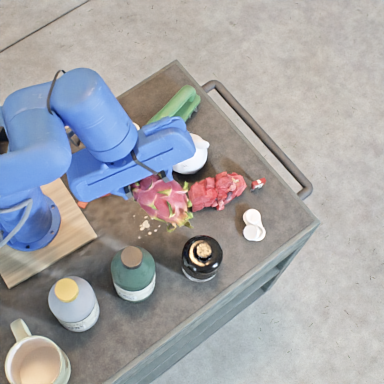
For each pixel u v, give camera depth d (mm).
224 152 1425
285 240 1358
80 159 989
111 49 2438
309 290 2139
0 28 2449
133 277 1151
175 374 2023
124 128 914
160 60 2430
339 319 2109
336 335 2090
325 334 2089
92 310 1178
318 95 2407
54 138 835
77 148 1412
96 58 2421
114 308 1291
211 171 1407
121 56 2429
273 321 2097
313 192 2266
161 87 1476
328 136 2347
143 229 1353
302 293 2134
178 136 965
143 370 1598
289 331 2087
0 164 811
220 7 2529
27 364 1241
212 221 1366
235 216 1372
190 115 1443
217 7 2528
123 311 1289
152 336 1274
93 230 1336
